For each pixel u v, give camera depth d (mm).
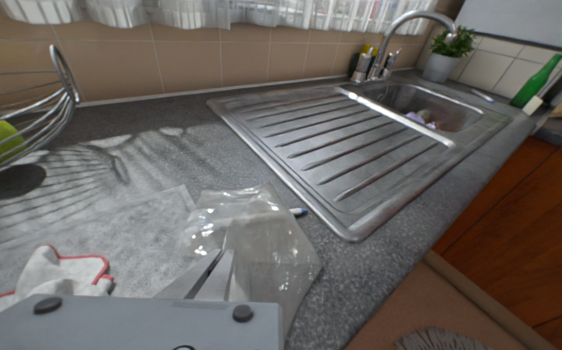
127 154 356
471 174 447
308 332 200
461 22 1019
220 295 104
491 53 978
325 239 280
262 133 478
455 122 853
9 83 379
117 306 68
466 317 1104
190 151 383
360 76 791
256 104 592
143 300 71
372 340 975
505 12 905
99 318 62
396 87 921
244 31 567
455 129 857
